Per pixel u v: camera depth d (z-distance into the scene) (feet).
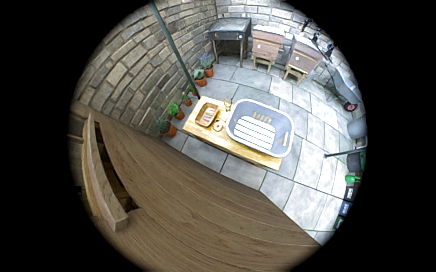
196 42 3.675
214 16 3.221
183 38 2.919
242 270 0.213
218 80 5.309
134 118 2.907
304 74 3.315
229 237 0.523
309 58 2.352
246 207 1.289
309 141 3.383
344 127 2.891
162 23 1.051
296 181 3.041
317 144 3.223
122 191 1.571
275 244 0.462
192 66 4.599
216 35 3.606
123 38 1.051
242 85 4.895
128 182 0.568
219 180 2.480
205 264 0.233
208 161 3.992
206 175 2.393
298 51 2.445
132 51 1.574
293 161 3.321
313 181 2.803
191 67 4.574
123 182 0.527
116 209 0.230
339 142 2.833
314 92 4.004
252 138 2.300
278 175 3.314
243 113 2.308
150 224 0.354
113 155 0.709
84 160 0.314
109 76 1.371
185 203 0.801
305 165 3.129
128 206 2.969
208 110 2.775
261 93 4.546
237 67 5.494
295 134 3.638
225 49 6.071
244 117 2.410
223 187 1.987
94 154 0.377
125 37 1.072
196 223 0.581
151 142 2.652
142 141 2.090
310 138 3.397
